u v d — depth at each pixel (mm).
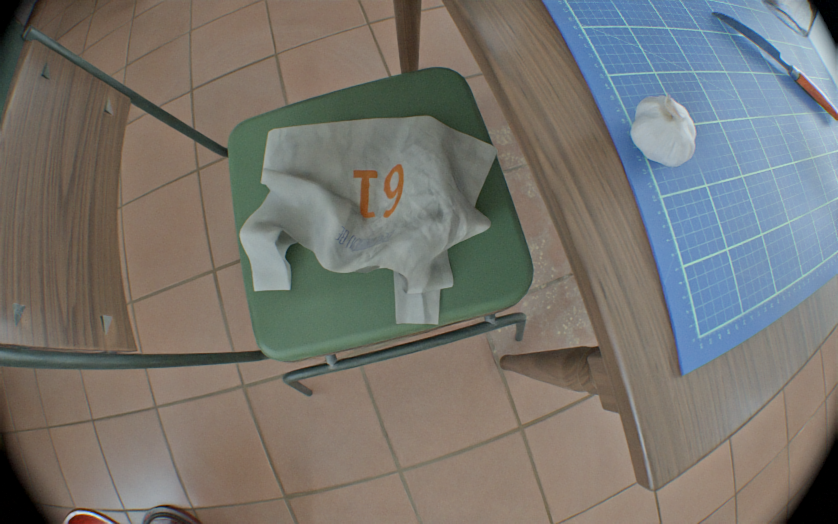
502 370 956
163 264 1020
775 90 290
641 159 266
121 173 1093
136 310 989
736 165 266
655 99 238
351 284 542
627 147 268
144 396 928
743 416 221
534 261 1017
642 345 238
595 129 275
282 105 1130
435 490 885
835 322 233
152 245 1033
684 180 262
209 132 1115
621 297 246
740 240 251
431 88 612
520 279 542
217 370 954
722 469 853
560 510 860
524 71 286
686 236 252
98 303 325
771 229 253
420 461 903
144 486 859
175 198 1066
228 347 969
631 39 294
